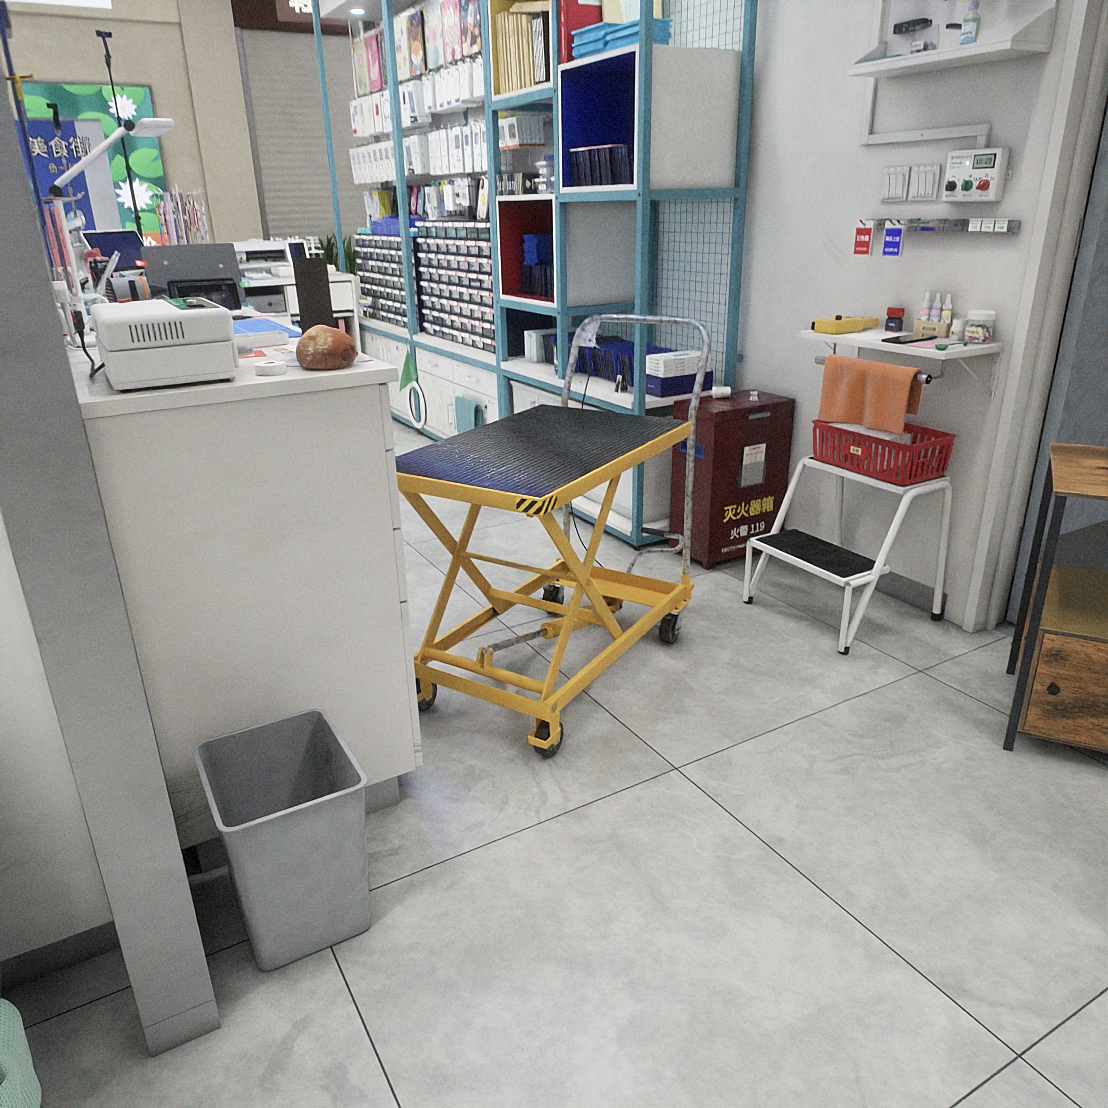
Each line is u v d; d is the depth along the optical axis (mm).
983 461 2311
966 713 2064
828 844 1657
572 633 2494
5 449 933
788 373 2860
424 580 2872
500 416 3794
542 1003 1342
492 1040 1284
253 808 1562
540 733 1906
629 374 3098
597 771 1886
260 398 1399
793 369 2837
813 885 1559
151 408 1317
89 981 1399
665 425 2153
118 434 1311
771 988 1358
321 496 1502
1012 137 2071
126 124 1742
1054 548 1737
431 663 2349
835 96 2480
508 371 3639
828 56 2473
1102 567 2597
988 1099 1183
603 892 1555
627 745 1974
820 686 2193
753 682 2218
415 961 1422
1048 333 2150
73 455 967
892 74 2253
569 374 2454
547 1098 1199
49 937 1394
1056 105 1959
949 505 2363
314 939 1428
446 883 1584
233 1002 1356
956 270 2266
